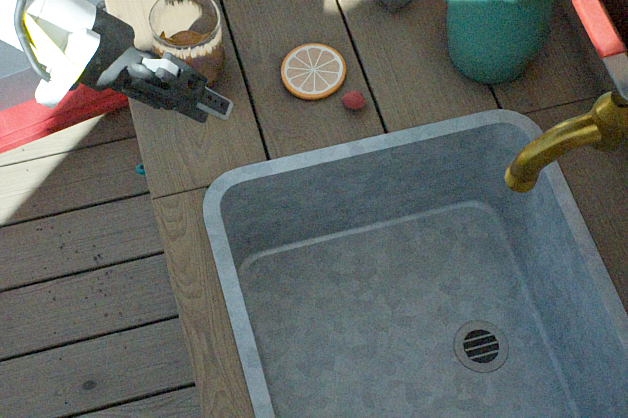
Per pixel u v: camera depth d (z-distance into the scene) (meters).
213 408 1.006
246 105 1.178
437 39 1.231
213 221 1.101
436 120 1.175
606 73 1.176
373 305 1.239
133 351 1.934
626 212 1.124
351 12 1.247
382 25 1.239
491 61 1.144
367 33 1.232
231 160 1.142
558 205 1.126
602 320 1.079
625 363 1.048
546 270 1.190
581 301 1.118
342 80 1.190
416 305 1.240
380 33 1.233
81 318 1.963
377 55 1.217
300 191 1.178
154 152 1.144
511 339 1.223
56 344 1.938
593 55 1.197
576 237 1.104
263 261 1.263
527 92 1.197
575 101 1.195
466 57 1.161
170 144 1.150
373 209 1.260
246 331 1.042
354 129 1.166
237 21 1.235
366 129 1.166
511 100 1.191
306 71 1.194
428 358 1.208
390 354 1.209
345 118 1.173
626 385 1.055
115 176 2.114
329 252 1.271
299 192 1.179
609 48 0.756
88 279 2.002
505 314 1.238
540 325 1.231
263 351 1.207
